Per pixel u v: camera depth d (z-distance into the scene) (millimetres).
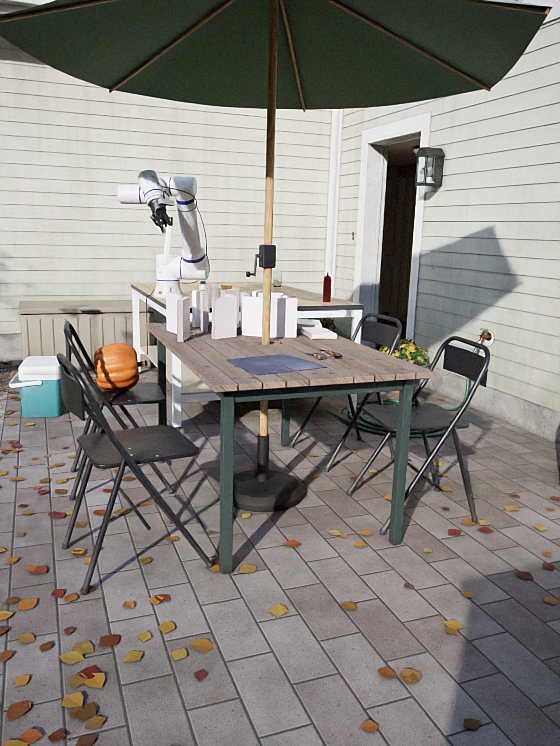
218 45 2979
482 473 3366
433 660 1879
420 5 2303
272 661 1854
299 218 6462
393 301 9229
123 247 5909
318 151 6377
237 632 1982
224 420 2176
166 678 1772
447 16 2293
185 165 5945
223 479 2225
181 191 3828
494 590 2259
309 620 2054
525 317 4086
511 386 4241
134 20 2570
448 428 2629
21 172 5467
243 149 6103
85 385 2004
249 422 4133
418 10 2352
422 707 1691
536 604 2181
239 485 2951
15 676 1762
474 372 2742
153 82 3231
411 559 2457
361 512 2856
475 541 2617
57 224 5661
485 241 4411
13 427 3894
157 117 5761
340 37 2871
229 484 2237
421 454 3629
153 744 1545
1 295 5622
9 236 5544
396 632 2005
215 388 2075
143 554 2436
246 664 1838
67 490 2999
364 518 2797
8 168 5426
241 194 6194
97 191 5718
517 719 1659
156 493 2188
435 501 2997
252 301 3011
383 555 2481
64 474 3189
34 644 1898
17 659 1831
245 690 1734
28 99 5366
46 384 4064
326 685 1763
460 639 1980
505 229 4215
